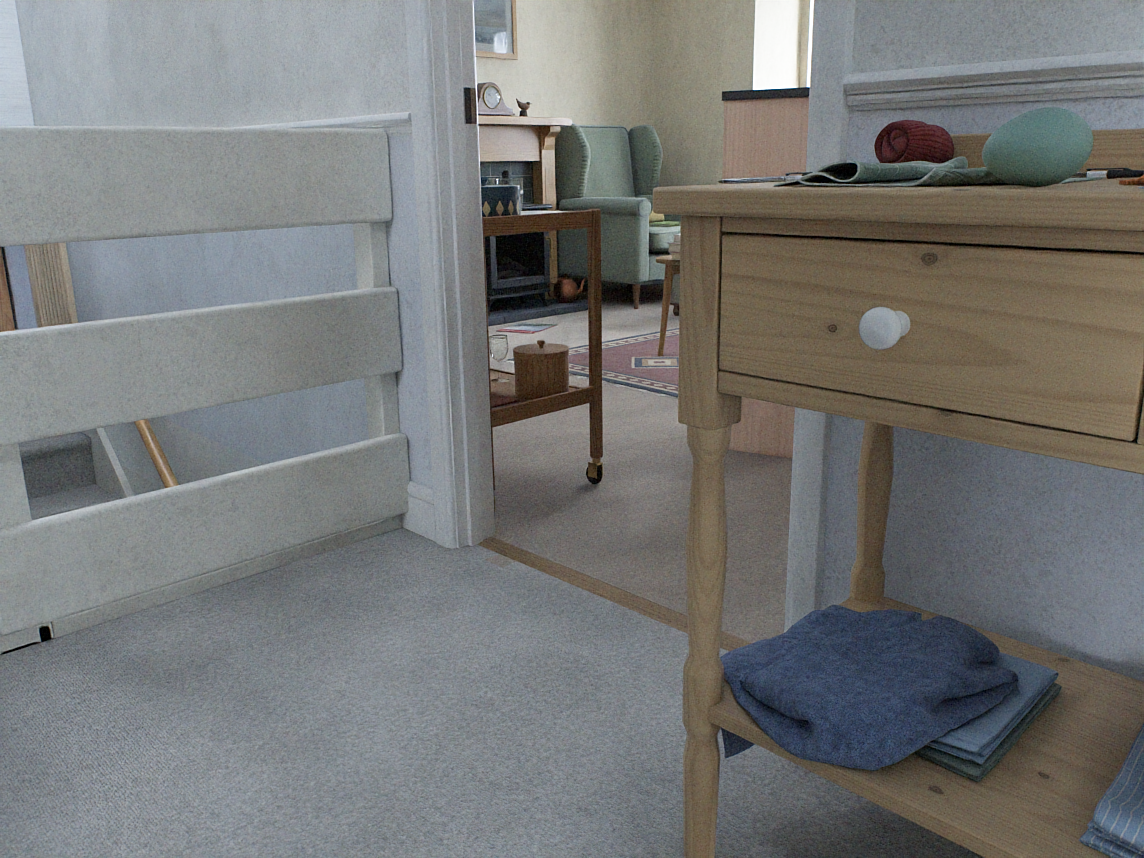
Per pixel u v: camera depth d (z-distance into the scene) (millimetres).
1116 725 1009
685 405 983
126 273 3271
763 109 2530
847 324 833
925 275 773
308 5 2132
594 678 1583
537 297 5736
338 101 2121
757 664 1114
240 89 2434
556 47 5717
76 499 3731
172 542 1839
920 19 1166
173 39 2655
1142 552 1104
